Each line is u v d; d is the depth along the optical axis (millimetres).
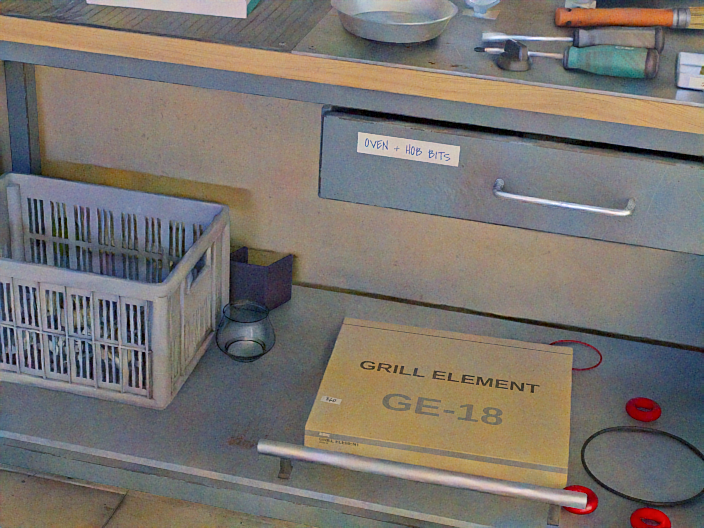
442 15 1502
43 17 1484
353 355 1996
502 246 2209
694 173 1390
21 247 2173
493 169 1445
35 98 2260
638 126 1398
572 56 1403
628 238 1443
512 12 1610
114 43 1475
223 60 1452
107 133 2299
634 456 1872
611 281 2188
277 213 2287
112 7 1533
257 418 1906
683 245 1431
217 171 2279
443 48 1462
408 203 1490
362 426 1825
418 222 2227
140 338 1857
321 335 2133
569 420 1872
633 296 2191
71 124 2308
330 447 1822
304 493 1761
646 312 2198
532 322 2261
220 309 2113
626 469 1842
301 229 2290
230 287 2181
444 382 1941
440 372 1966
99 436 1844
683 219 1417
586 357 2116
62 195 2118
